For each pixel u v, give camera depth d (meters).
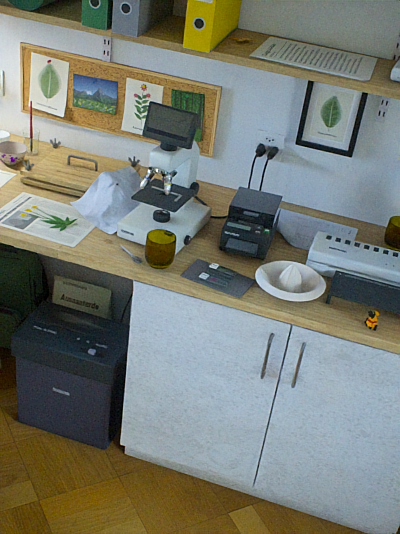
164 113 1.878
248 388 2.024
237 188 2.367
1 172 2.264
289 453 2.102
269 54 1.900
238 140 2.281
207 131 2.284
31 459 2.323
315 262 1.972
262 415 2.059
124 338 2.293
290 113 2.188
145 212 2.065
